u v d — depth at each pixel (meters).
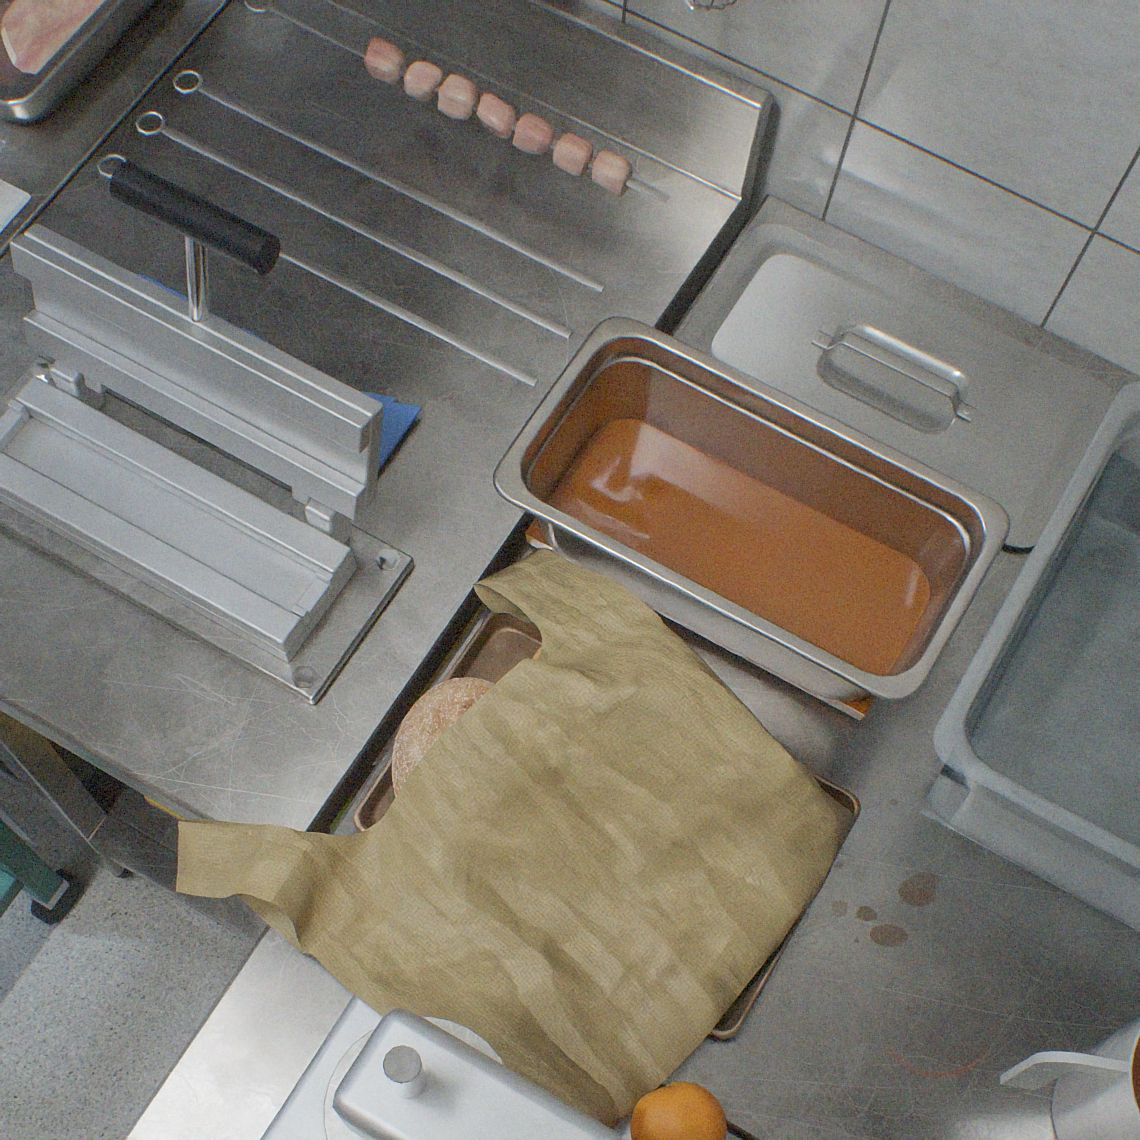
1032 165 1.065
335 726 1.046
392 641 1.069
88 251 0.986
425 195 1.138
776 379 1.142
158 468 1.058
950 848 1.033
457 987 0.937
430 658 1.072
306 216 1.186
